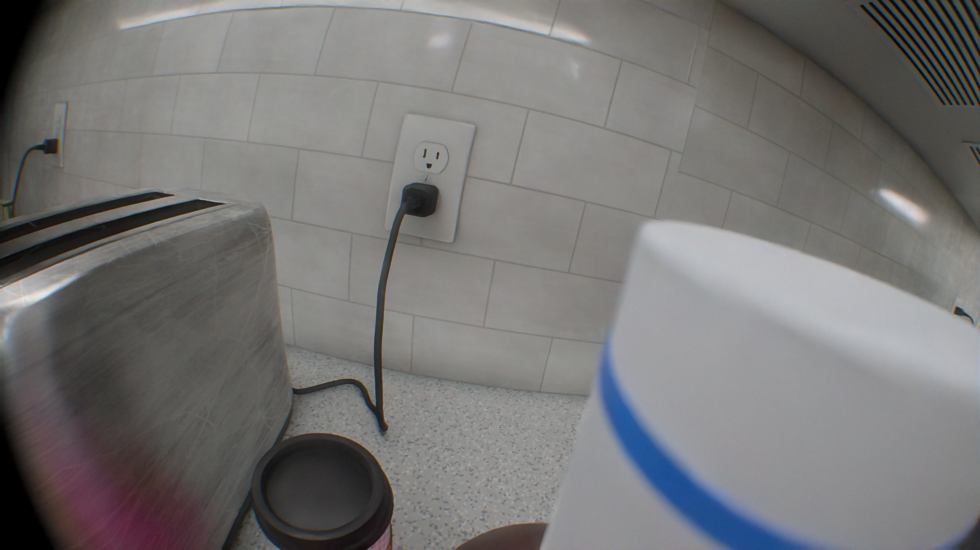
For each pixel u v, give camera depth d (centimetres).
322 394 26.2
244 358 14.6
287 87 23.7
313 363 29.8
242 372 14.2
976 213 50.8
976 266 64.0
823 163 38.6
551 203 33.0
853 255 44.5
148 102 17.3
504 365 36.7
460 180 30.1
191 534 6.1
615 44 29.7
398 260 31.3
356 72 25.3
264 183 25.7
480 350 35.7
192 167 22.3
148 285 6.9
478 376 36.5
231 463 11.5
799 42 31.6
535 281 34.8
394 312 32.5
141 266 6.5
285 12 21.0
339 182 27.9
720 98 33.4
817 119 36.6
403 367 34.4
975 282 66.6
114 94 14.0
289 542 6.7
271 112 23.9
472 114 29.1
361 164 28.0
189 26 16.8
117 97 14.5
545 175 32.1
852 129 38.3
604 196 33.9
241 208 15.3
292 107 24.5
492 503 21.9
